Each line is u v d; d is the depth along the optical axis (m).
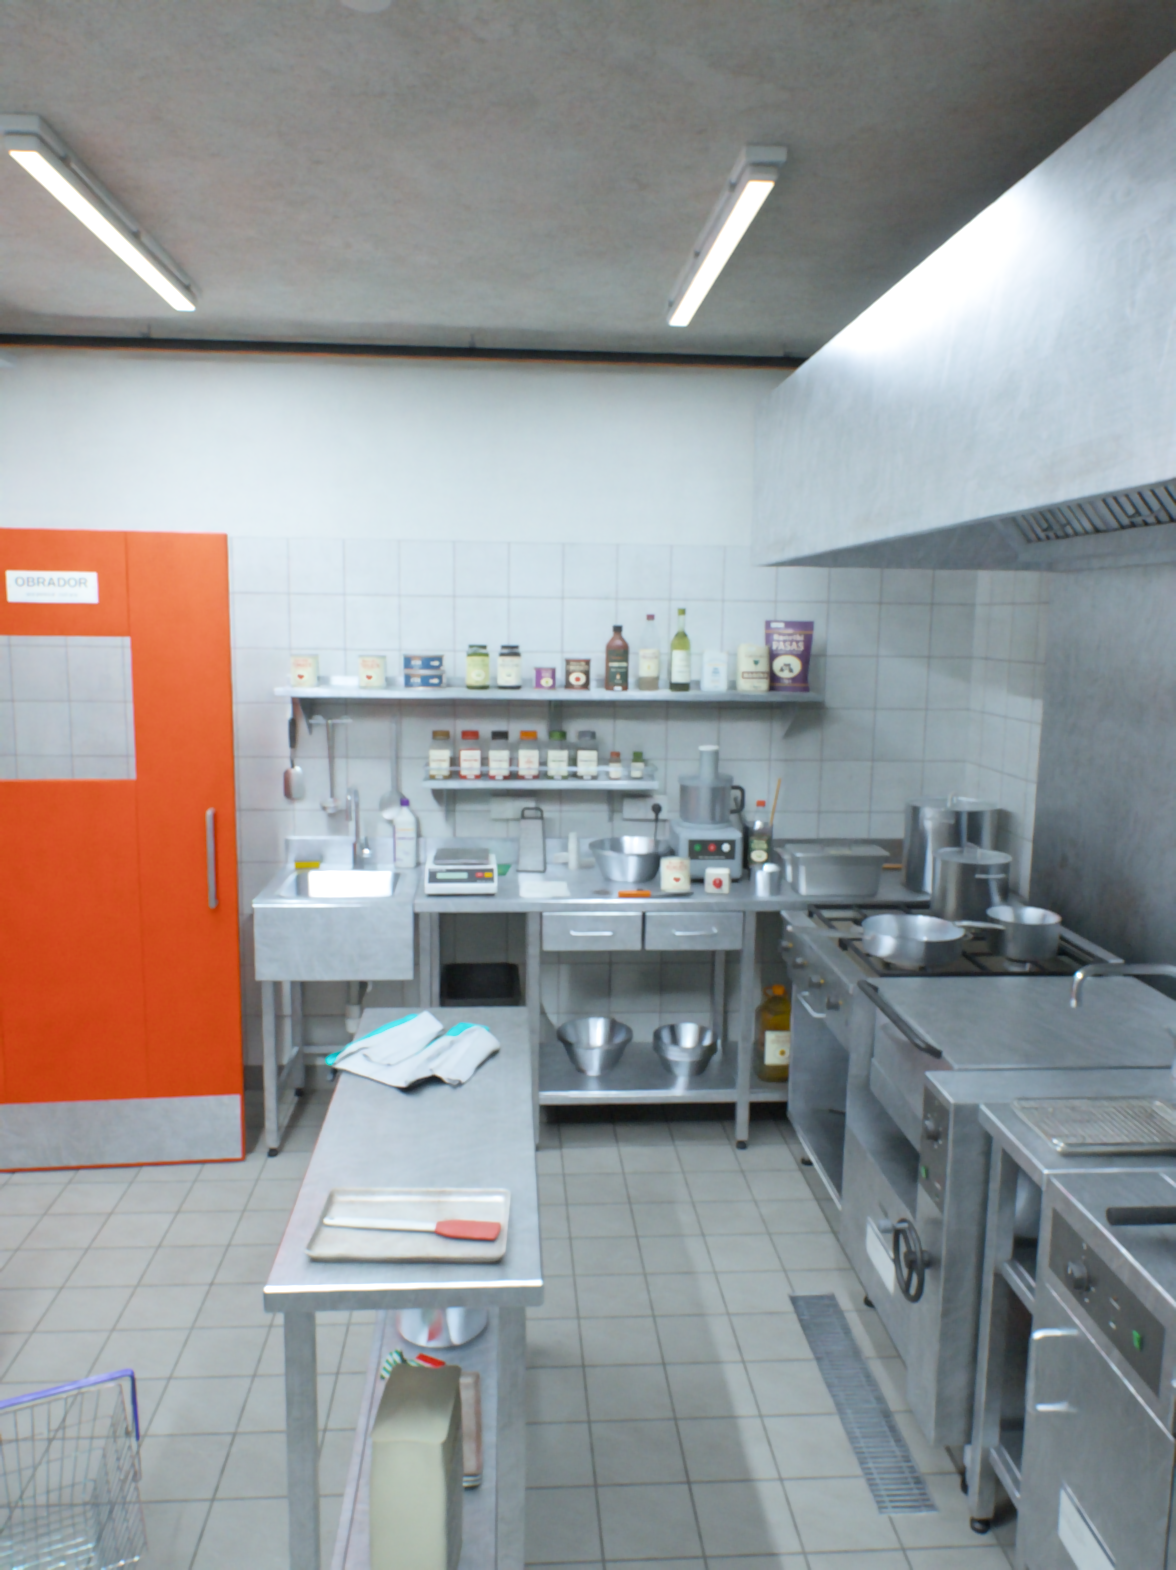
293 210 2.826
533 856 4.268
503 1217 1.849
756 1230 3.521
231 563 4.211
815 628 4.386
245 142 2.422
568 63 2.056
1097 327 1.538
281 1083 4.071
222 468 4.161
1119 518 3.121
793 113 2.245
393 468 4.200
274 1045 3.891
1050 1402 1.996
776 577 4.348
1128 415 1.460
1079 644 3.607
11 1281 3.198
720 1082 4.135
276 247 3.115
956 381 2.020
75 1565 2.250
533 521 4.260
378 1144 2.106
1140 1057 2.514
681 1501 2.436
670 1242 3.446
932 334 2.135
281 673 4.279
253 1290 3.172
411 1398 1.932
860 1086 3.107
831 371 2.799
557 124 2.311
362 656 4.085
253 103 2.236
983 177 2.554
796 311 3.684
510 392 4.189
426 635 4.294
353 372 4.144
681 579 4.326
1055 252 1.657
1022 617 4.014
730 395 4.242
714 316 3.759
